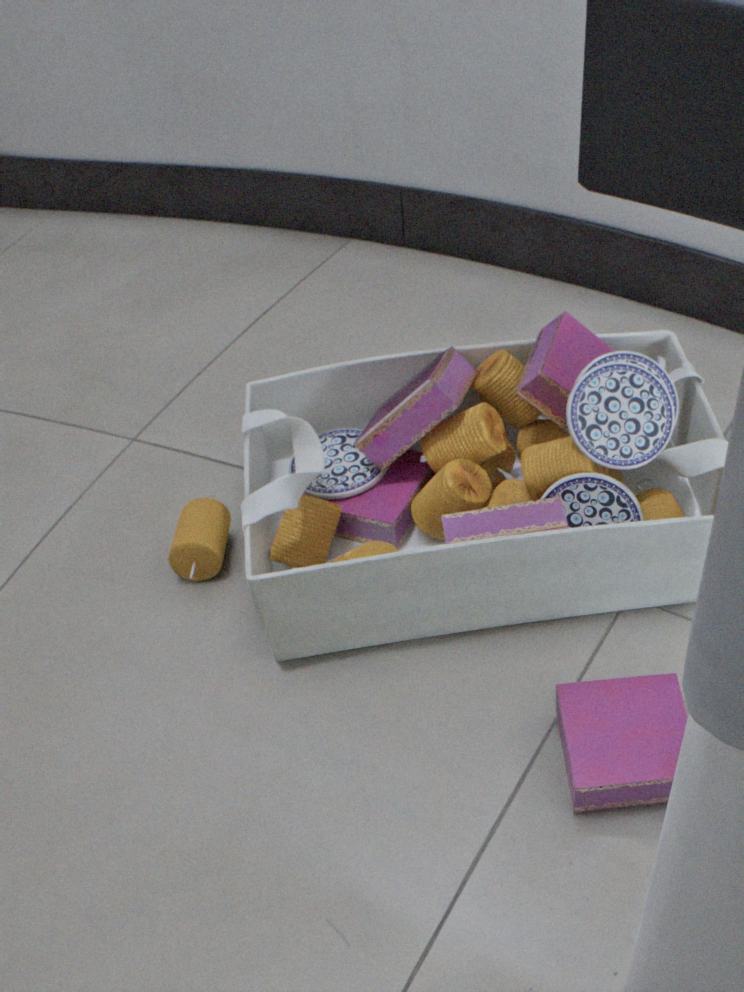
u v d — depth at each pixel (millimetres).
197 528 904
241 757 872
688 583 922
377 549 885
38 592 940
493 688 906
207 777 864
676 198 53
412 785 867
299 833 847
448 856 844
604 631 934
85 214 1248
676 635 935
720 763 100
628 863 848
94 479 1001
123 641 917
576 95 891
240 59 949
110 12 933
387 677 907
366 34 881
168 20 922
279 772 868
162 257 1180
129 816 848
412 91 943
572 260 1109
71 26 964
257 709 891
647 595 929
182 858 835
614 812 864
